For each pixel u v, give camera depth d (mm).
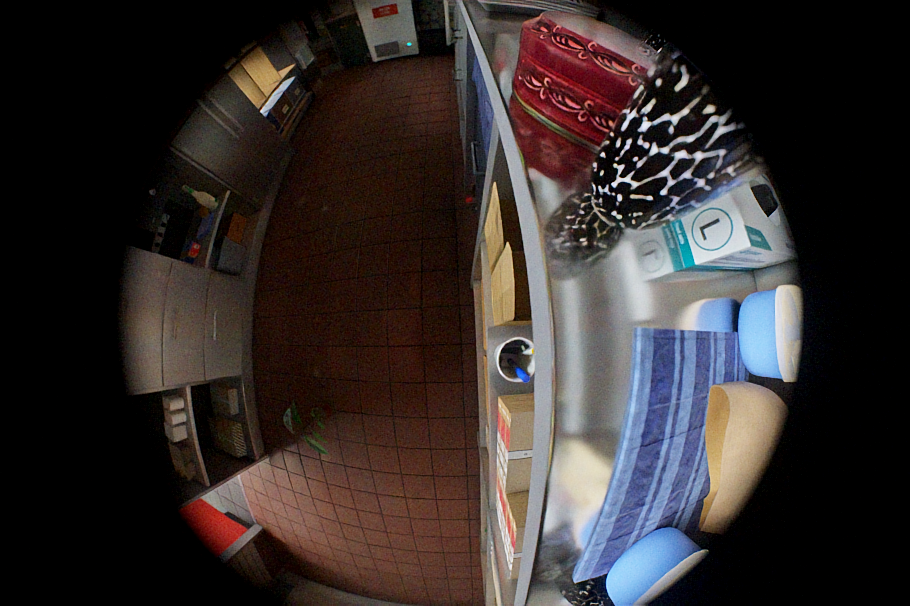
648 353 99
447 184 1109
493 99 156
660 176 52
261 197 972
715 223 73
